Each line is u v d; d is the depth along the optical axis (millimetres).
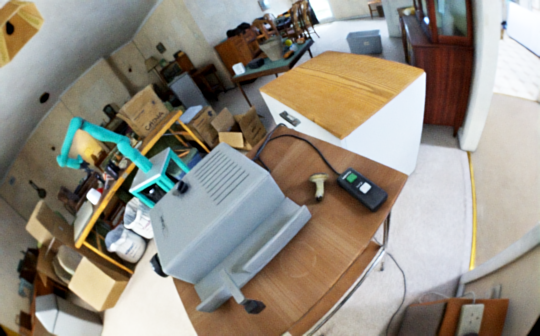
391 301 726
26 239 1768
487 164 837
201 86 4181
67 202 2215
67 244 1058
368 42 2513
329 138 735
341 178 351
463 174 929
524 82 818
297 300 251
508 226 520
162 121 1923
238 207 310
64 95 2812
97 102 3558
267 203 348
